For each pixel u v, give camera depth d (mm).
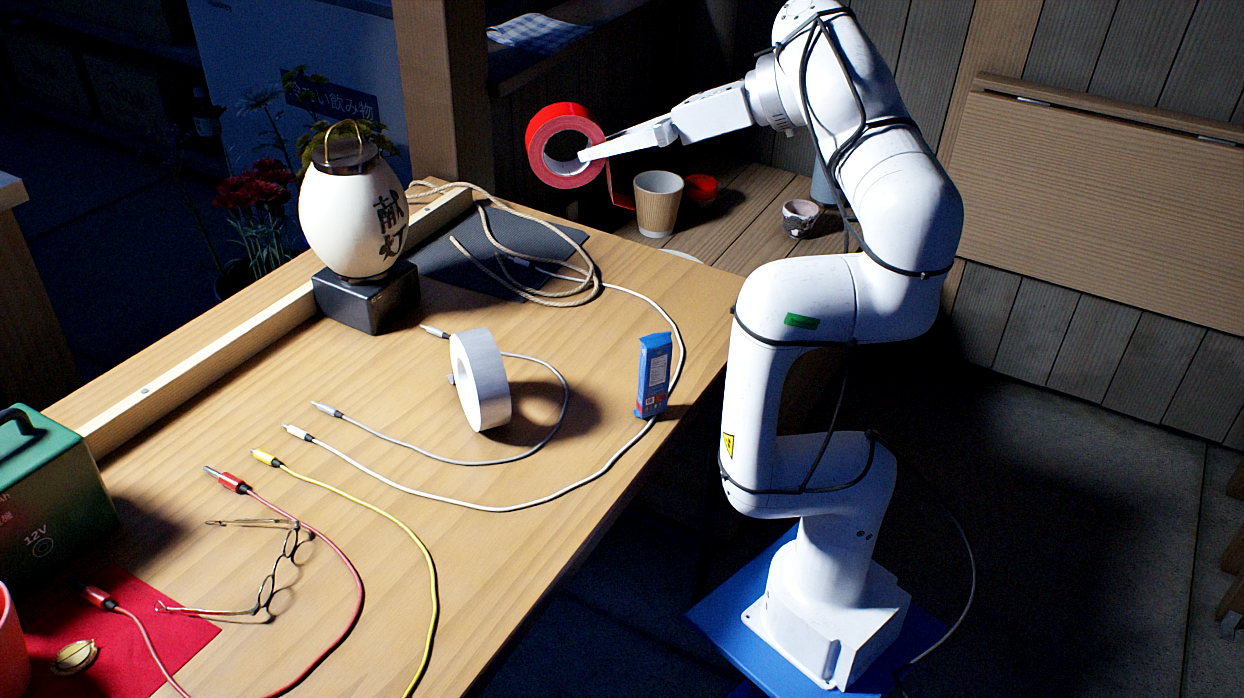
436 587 922
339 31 2089
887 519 1978
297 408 1121
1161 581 1872
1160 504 2039
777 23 880
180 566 932
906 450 2147
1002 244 1995
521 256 1391
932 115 1994
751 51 2122
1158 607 1822
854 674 1005
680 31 2147
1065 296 2056
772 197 2098
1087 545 1940
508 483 1035
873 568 1058
